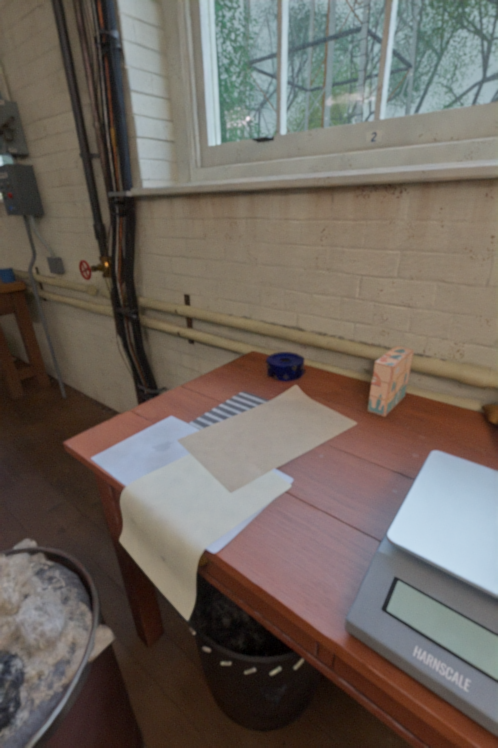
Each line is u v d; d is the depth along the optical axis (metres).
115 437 0.828
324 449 0.773
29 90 1.768
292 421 0.869
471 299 0.912
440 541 0.459
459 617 0.405
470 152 0.966
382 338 1.093
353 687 0.519
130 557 0.946
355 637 0.438
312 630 0.455
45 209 2.074
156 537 0.618
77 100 1.501
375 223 0.990
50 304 2.482
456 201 0.860
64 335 2.517
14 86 1.836
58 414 2.395
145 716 0.968
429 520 0.490
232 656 0.737
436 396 0.993
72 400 2.567
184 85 1.437
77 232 1.948
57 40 1.521
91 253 1.934
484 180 0.815
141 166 1.482
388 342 1.086
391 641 0.403
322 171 1.224
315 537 0.570
